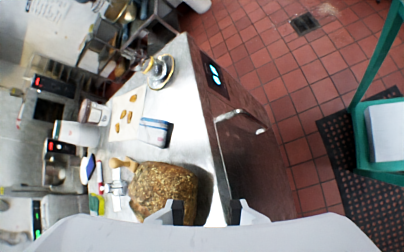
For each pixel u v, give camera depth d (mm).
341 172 835
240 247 77
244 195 379
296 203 955
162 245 78
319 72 1012
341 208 787
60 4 1387
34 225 1356
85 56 2277
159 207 266
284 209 635
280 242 78
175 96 407
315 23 1060
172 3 1903
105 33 2036
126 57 2182
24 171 1613
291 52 1154
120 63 2245
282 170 840
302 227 87
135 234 84
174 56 444
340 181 824
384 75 743
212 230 92
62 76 2415
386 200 637
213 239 84
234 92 625
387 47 290
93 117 561
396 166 556
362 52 840
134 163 429
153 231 88
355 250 60
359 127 708
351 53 886
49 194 1809
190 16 1972
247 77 1340
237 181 376
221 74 579
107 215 518
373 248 57
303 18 1125
